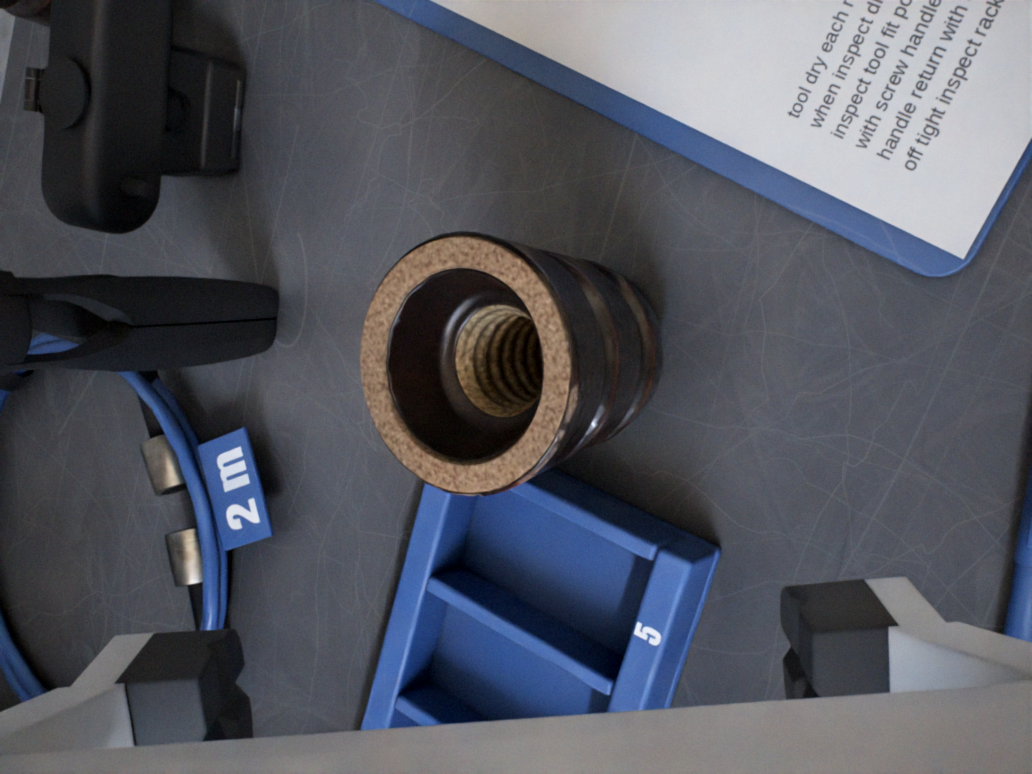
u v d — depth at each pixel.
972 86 0.312
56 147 0.427
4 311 0.357
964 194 0.315
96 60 0.414
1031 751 0.083
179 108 0.454
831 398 0.343
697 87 0.356
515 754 0.088
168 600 0.518
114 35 0.415
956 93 0.314
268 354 0.472
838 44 0.331
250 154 0.469
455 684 0.424
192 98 0.456
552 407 0.295
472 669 0.419
